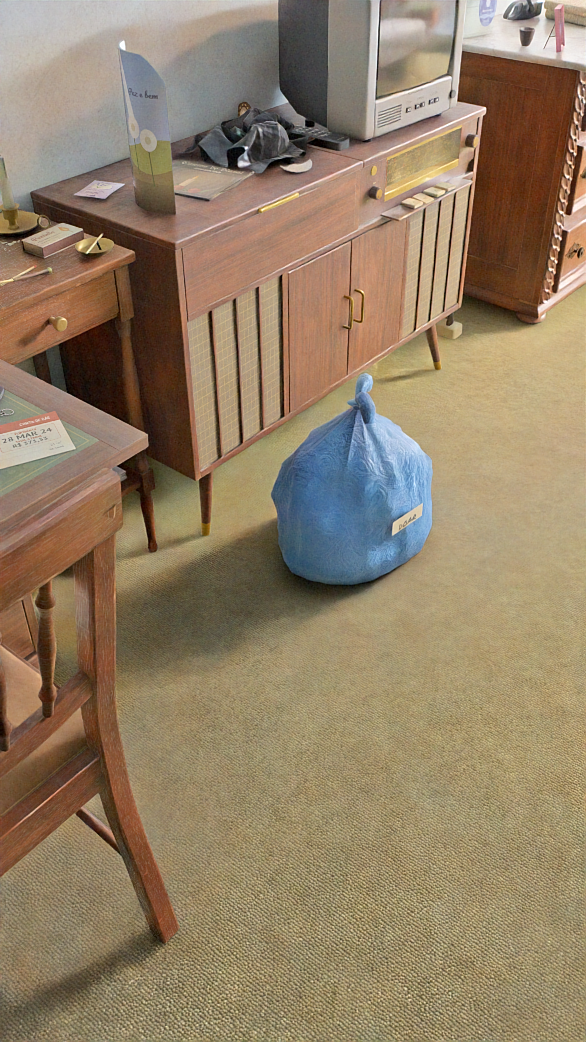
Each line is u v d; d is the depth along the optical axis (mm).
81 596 1046
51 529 897
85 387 2225
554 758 1772
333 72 2143
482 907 1543
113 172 2068
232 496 2408
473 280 3187
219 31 2228
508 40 2802
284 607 2091
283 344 2172
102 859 1614
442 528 2303
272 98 2456
